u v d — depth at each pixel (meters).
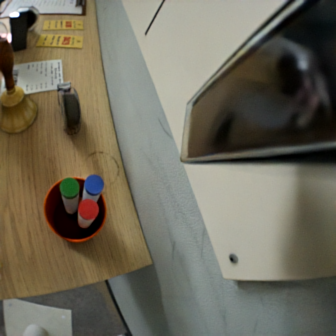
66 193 0.136
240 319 0.134
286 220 0.083
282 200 0.084
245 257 0.107
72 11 0.424
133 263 0.263
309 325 0.077
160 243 0.248
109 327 0.824
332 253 0.061
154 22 0.159
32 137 0.257
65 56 0.351
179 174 0.190
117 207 0.289
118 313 0.886
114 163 0.317
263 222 0.095
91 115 0.330
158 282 0.280
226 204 0.118
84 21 0.434
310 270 0.070
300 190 0.076
